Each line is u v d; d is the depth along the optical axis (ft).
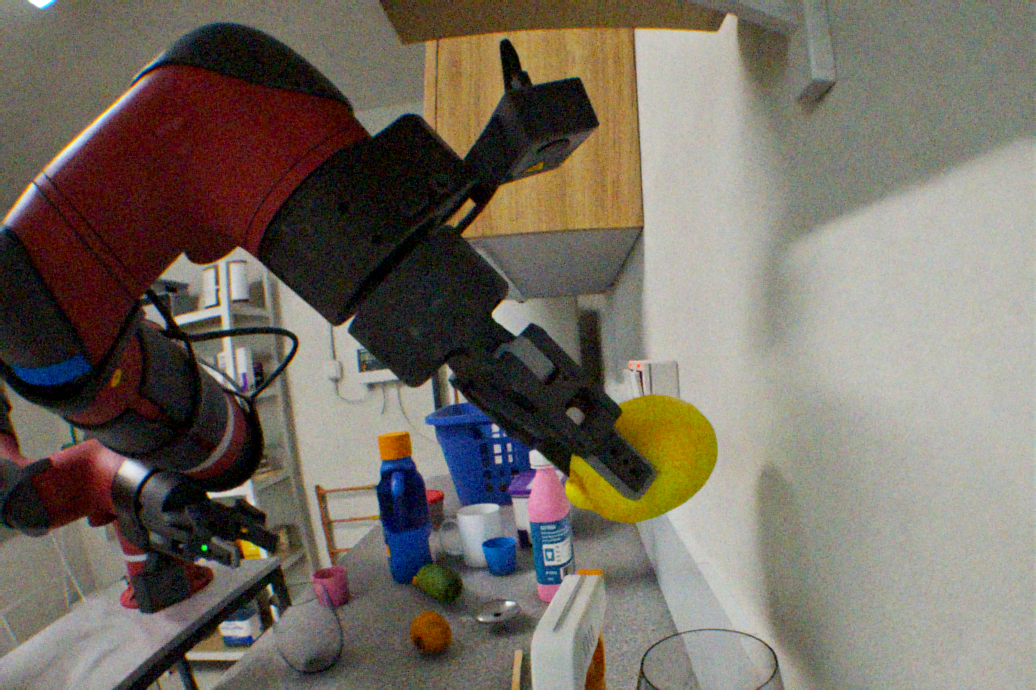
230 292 5.664
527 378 0.736
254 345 7.090
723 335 1.378
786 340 0.971
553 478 2.572
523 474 3.743
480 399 0.876
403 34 0.817
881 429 0.684
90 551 7.155
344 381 7.499
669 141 1.753
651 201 2.247
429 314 0.748
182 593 1.699
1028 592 0.438
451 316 0.762
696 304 1.632
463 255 0.779
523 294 4.734
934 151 0.481
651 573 2.937
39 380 0.483
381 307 0.726
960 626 0.543
